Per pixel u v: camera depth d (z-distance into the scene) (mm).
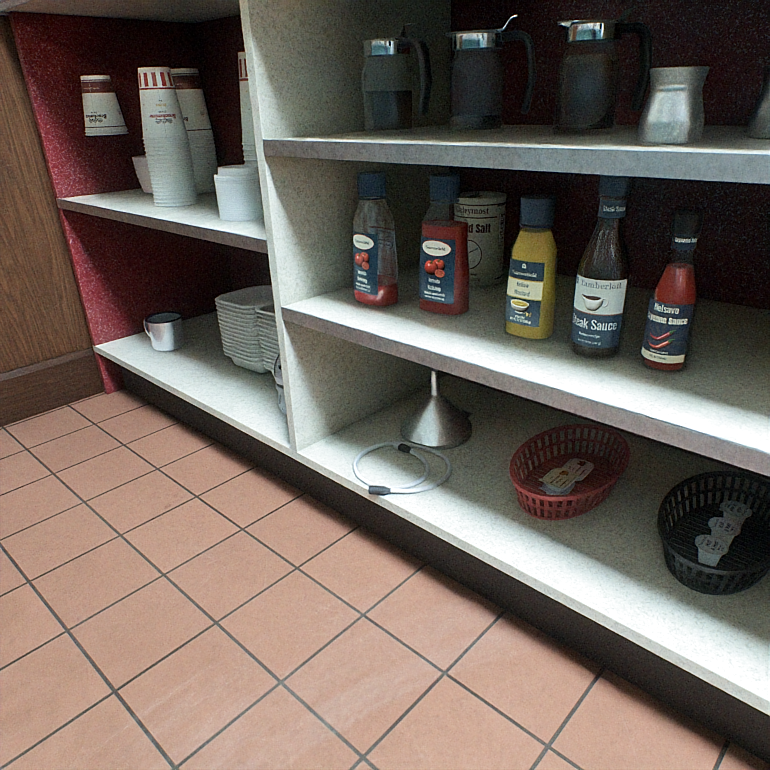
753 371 680
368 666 818
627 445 950
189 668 824
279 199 890
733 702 689
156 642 865
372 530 1068
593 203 986
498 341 786
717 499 901
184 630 883
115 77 1423
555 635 847
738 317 841
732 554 790
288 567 996
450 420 1061
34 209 1408
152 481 1236
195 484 1222
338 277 1017
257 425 1149
